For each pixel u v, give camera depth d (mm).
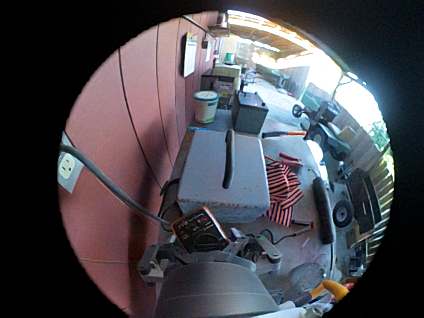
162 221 246
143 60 187
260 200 253
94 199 165
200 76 1005
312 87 2804
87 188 141
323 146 1688
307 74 2650
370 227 606
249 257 318
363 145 1347
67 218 69
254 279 57
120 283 173
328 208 377
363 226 734
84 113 91
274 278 281
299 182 442
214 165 281
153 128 451
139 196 411
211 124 594
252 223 376
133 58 143
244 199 250
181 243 157
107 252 175
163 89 415
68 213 75
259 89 3389
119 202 276
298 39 1579
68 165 64
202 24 357
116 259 205
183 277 51
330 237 314
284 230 373
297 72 3252
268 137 586
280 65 4514
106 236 190
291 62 3411
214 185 256
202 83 1115
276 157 540
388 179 678
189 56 458
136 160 367
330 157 2071
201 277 50
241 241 138
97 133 152
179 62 432
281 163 514
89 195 147
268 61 5011
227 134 275
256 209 251
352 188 1076
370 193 995
